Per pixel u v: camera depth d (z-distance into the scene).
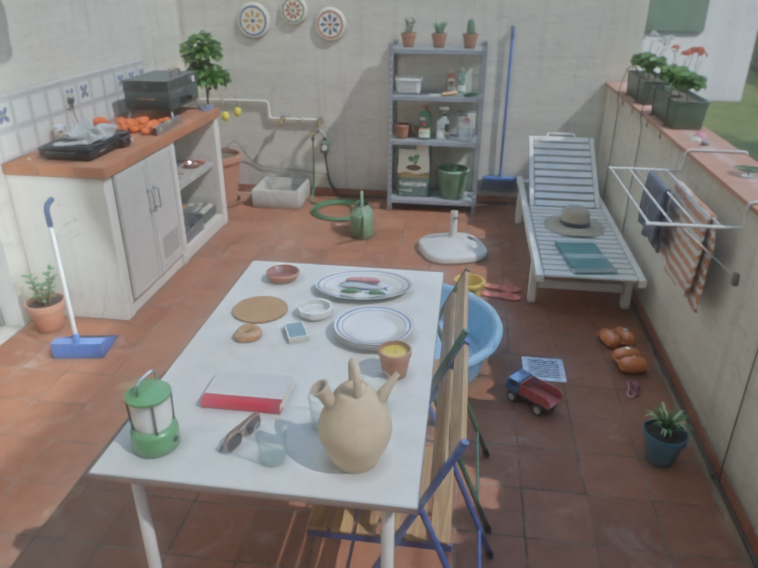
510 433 2.720
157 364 3.187
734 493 2.313
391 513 1.459
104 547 2.173
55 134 3.579
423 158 5.137
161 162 3.806
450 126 5.209
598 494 2.403
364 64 5.094
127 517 2.293
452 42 4.932
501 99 5.063
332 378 1.791
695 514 2.316
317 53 5.109
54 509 2.326
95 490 2.412
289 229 4.870
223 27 5.124
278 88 5.272
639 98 4.070
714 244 2.448
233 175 5.240
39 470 2.507
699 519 2.295
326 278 2.323
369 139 5.349
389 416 1.435
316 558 2.136
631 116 4.143
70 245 3.427
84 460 2.559
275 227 4.907
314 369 1.831
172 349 3.315
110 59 4.200
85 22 3.903
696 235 2.533
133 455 1.502
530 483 2.454
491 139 5.208
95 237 3.384
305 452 1.514
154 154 3.708
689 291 2.669
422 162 5.145
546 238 3.922
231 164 5.153
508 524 2.271
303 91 5.254
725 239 2.553
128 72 4.401
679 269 2.708
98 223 3.345
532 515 2.309
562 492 2.412
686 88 3.322
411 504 1.367
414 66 5.048
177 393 1.724
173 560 2.126
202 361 1.866
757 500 2.157
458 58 4.976
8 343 3.362
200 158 4.734
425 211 5.250
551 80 4.950
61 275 3.045
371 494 1.393
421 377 1.797
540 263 3.583
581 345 3.366
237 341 1.968
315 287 2.308
